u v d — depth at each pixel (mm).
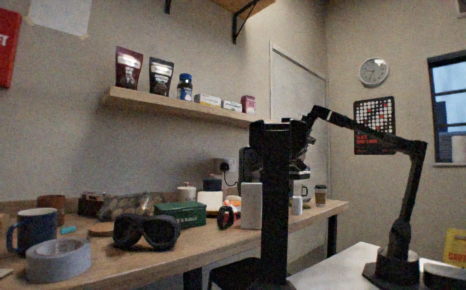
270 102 1676
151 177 1033
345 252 829
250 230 681
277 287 297
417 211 1755
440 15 1667
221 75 1363
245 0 1313
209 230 672
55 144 763
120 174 933
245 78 1511
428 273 536
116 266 402
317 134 2211
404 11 1884
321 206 1028
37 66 724
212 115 1093
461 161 1550
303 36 2128
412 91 1837
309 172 1196
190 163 1188
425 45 1758
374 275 620
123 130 950
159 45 1079
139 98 816
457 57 1675
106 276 361
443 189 1625
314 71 2213
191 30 1216
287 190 318
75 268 350
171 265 448
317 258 2151
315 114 722
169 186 1096
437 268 552
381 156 2021
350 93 2285
